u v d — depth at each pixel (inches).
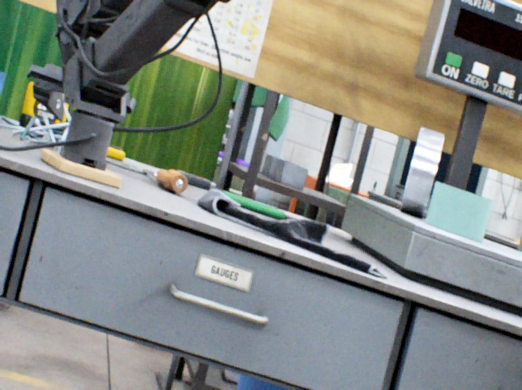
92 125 56.71
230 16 83.72
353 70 85.72
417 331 58.24
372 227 71.46
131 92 163.02
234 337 56.58
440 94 87.07
